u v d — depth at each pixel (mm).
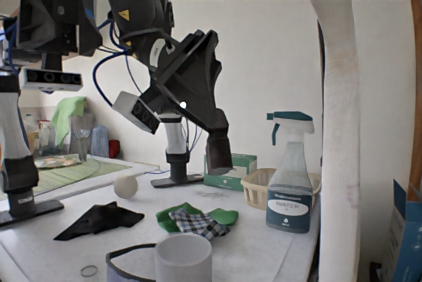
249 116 940
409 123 650
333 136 320
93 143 1349
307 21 787
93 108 1528
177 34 1097
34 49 293
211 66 342
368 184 730
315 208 597
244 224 520
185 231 470
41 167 968
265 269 362
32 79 298
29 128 1573
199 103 274
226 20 954
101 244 433
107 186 793
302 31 800
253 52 906
